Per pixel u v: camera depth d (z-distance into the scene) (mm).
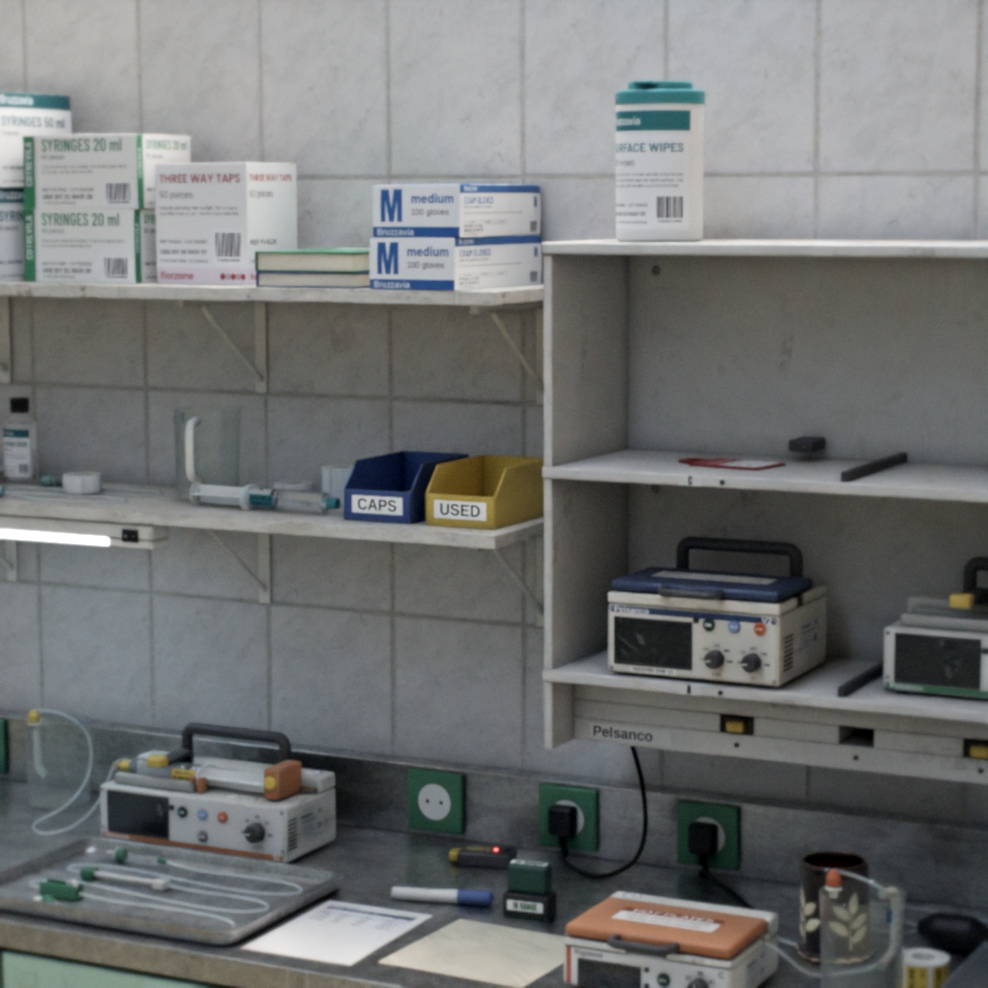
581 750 3191
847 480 2708
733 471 2818
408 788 3271
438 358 3222
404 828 3291
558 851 3127
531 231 3091
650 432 3060
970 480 2721
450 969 2706
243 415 3373
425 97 3185
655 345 3043
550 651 2903
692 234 2834
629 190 2828
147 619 3490
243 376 3366
